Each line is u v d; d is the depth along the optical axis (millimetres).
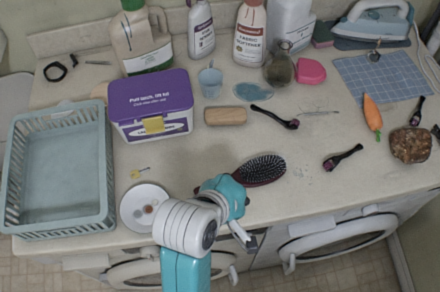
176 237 412
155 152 830
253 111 889
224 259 1030
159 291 1501
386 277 1501
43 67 990
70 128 853
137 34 807
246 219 742
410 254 1395
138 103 750
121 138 852
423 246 1290
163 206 432
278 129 860
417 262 1339
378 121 825
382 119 873
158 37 871
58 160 818
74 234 704
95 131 860
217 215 447
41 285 1497
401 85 933
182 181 790
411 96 912
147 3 941
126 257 928
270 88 928
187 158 821
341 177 789
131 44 824
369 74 954
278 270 1545
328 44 1000
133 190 754
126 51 839
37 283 1501
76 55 1010
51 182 787
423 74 959
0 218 637
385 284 1483
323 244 1017
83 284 1509
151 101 752
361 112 885
